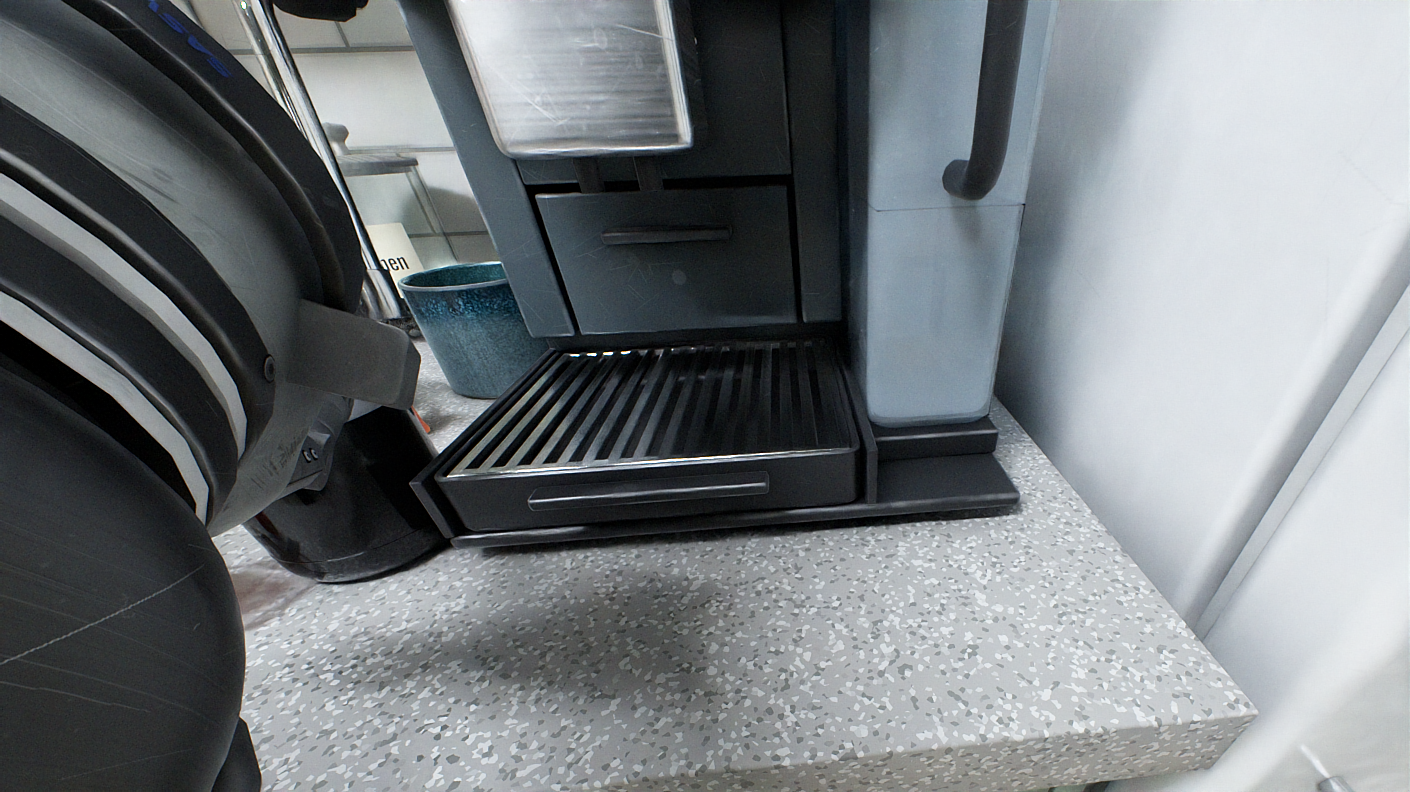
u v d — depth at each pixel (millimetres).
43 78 59
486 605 219
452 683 188
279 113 77
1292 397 171
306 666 195
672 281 307
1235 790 215
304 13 154
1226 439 198
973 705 175
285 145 76
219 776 63
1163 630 199
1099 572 225
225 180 73
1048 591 217
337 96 492
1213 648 214
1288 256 168
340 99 494
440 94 246
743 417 254
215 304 62
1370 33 140
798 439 287
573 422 256
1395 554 144
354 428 204
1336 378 165
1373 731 188
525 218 280
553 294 304
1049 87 304
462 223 565
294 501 201
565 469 216
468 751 166
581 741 168
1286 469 187
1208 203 198
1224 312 194
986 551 238
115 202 54
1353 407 163
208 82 67
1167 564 237
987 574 226
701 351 333
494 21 162
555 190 309
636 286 307
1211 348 202
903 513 247
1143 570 254
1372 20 139
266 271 77
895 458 273
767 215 291
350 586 230
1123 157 244
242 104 71
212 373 61
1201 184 200
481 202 273
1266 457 184
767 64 250
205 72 67
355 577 228
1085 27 265
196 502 59
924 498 245
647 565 236
